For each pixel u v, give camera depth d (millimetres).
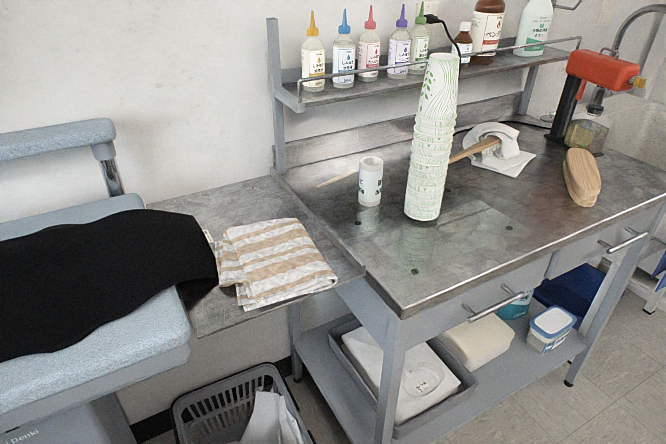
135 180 997
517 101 1482
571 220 975
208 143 1039
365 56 1013
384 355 885
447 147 861
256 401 1407
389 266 838
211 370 1437
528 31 1222
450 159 1156
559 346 1499
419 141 856
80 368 561
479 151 1206
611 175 1151
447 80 784
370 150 1257
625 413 1543
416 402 1266
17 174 873
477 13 1129
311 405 1553
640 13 1420
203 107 990
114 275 693
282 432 1294
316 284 715
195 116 992
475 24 1144
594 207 1021
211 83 972
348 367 1373
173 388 1392
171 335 608
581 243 1040
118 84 882
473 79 1366
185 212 916
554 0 1302
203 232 843
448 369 1357
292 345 1510
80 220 826
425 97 814
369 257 860
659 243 1455
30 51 785
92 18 806
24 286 669
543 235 927
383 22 1109
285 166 1123
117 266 709
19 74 794
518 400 1579
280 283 710
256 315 683
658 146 1745
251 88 1024
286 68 1042
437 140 843
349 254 782
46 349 574
